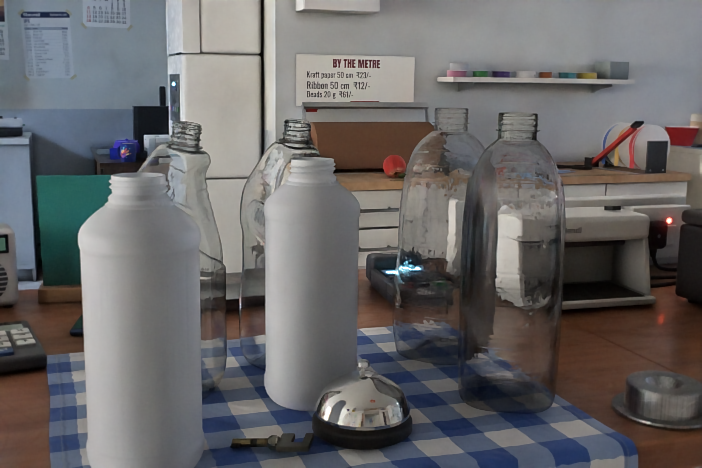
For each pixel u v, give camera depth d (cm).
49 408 76.9
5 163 491.8
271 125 339.3
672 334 102.4
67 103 561.7
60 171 567.3
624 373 88.2
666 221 136.5
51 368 87.3
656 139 334.8
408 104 337.9
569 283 121.9
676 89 390.0
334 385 71.0
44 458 66.8
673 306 115.4
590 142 380.1
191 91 337.9
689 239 115.5
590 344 98.0
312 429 71.6
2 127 506.0
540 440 71.0
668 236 136.7
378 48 341.4
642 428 74.1
